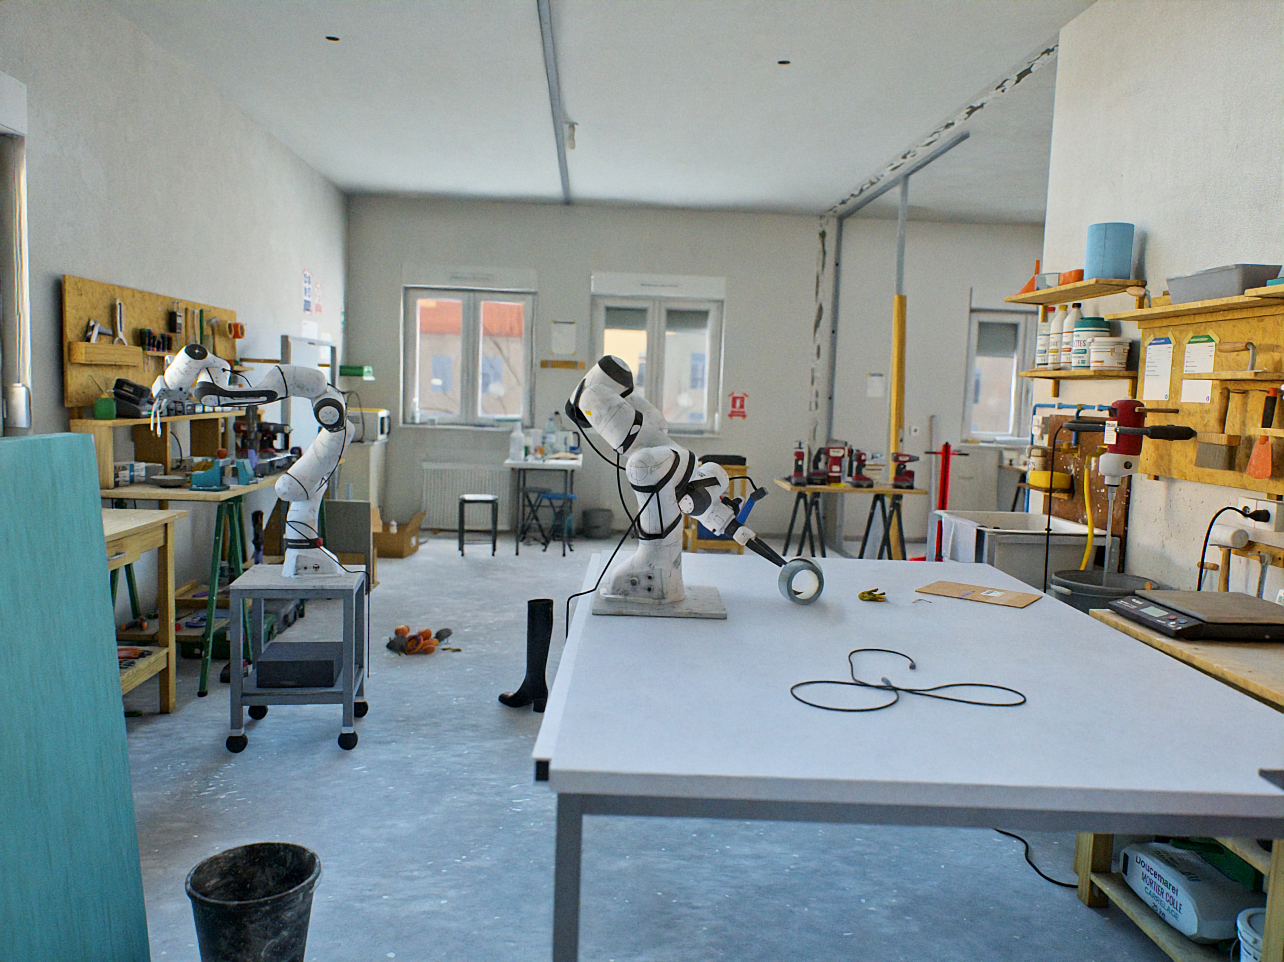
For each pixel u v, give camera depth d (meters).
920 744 1.548
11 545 1.696
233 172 5.772
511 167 7.174
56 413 3.935
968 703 1.765
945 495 7.412
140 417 4.219
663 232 8.677
